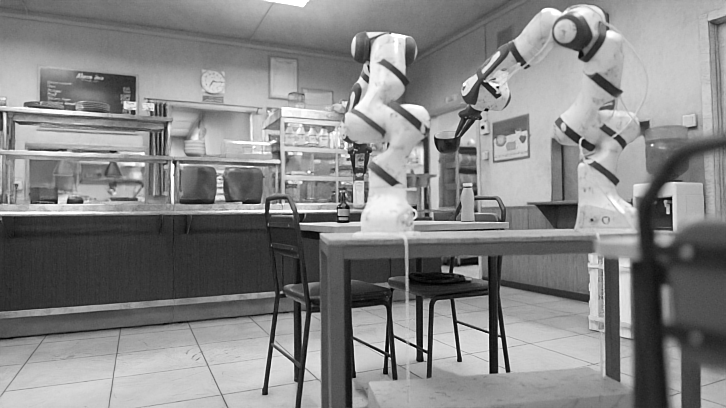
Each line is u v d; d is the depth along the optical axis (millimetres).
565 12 1392
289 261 3761
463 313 3729
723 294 474
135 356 2658
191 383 2229
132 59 5446
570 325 3284
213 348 2815
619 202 1446
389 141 1414
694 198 3173
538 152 4625
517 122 4873
